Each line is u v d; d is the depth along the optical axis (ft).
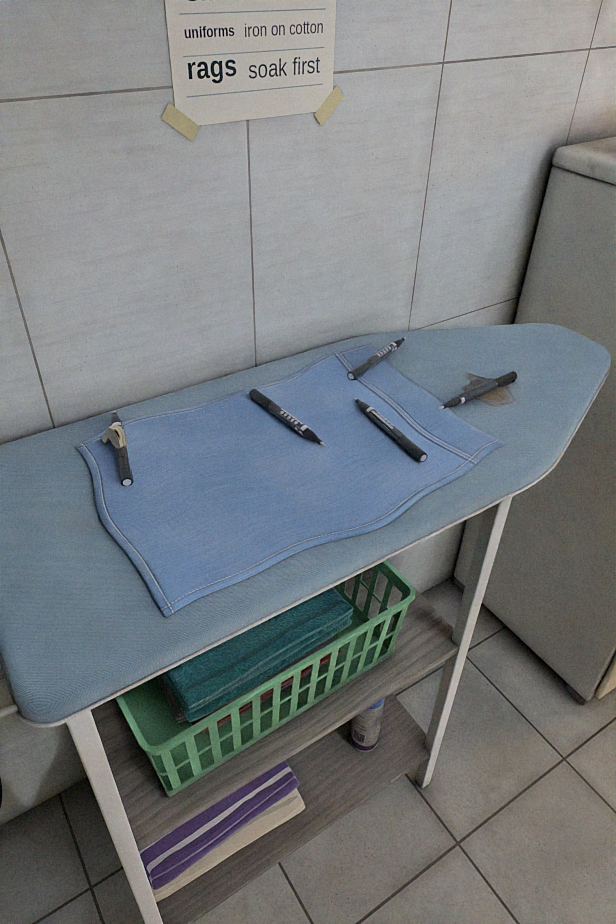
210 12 2.260
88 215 2.402
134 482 2.442
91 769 2.120
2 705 3.522
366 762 3.970
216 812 3.472
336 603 3.096
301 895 3.821
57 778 4.143
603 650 4.430
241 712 3.012
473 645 5.183
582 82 3.412
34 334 2.529
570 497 4.225
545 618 4.818
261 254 2.897
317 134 2.735
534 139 3.441
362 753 4.013
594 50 3.338
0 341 2.472
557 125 3.479
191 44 2.281
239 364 3.161
